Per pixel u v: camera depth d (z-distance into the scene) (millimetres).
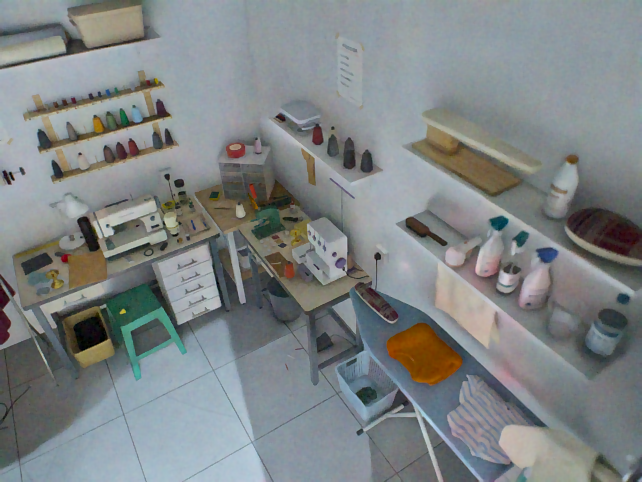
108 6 2580
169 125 3259
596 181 1440
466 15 1629
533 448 1416
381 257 2664
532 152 1600
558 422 1961
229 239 3309
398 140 2206
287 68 2892
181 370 3282
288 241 3100
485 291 1794
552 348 1586
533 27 1436
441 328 2357
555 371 1872
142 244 3107
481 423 1955
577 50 1347
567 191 1426
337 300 2723
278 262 2946
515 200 1581
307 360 3307
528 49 1476
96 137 2953
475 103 1735
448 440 1922
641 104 1253
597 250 1327
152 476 2734
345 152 2370
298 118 2628
